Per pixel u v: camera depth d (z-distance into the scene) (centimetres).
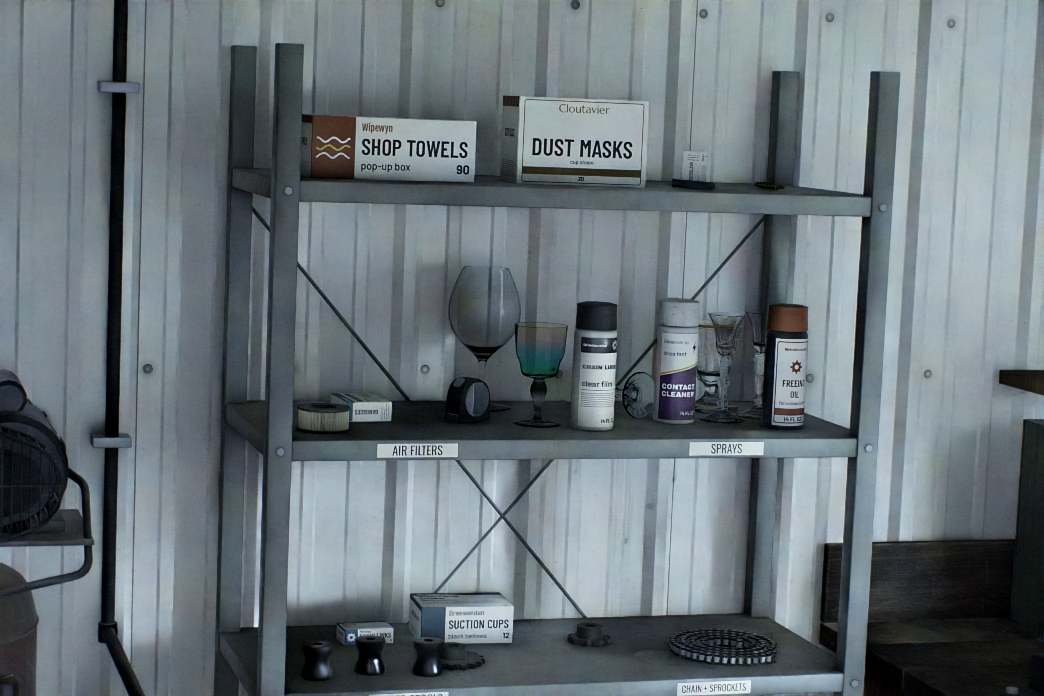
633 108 338.3
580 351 340.0
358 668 336.3
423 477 371.3
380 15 360.0
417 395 369.3
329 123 324.9
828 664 354.4
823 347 389.3
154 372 356.5
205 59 352.9
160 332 356.0
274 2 353.0
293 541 366.3
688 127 376.1
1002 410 400.8
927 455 397.5
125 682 323.3
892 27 385.4
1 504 299.7
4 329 349.0
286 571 321.2
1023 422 396.9
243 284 352.9
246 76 349.2
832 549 389.6
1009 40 392.1
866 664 374.5
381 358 366.8
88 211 350.5
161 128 352.2
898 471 395.0
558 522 379.1
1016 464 401.3
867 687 386.2
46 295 350.2
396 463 367.8
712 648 355.0
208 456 360.4
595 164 338.1
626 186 339.5
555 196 326.4
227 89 354.1
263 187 324.2
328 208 361.4
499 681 335.8
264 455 320.7
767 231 379.3
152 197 353.1
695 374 352.6
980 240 395.5
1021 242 397.9
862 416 344.4
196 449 359.9
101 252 351.8
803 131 381.3
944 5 388.0
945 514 399.7
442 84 364.3
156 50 350.6
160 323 355.8
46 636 356.5
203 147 354.4
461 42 364.0
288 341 317.3
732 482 387.4
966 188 393.3
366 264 363.9
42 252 349.2
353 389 365.7
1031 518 394.0
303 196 315.8
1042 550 390.3
